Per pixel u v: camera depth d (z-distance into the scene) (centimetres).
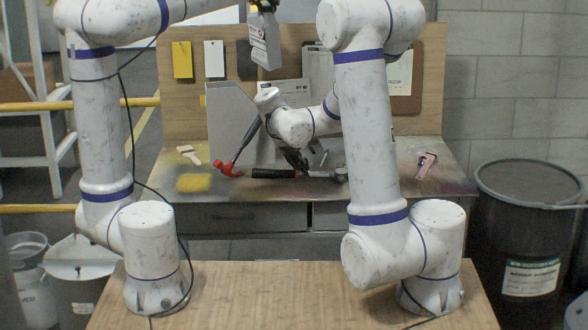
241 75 257.4
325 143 264.4
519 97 285.1
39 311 282.5
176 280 175.8
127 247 168.0
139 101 270.4
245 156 243.3
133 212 170.5
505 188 263.8
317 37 254.7
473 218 280.5
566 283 319.5
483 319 169.7
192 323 170.4
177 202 216.5
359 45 152.9
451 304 171.9
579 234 315.7
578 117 289.9
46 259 250.0
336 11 150.1
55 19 159.5
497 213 259.6
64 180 448.5
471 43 274.4
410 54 257.3
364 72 153.8
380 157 156.8
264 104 209.6
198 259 350.0
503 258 263.6
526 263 259.9
